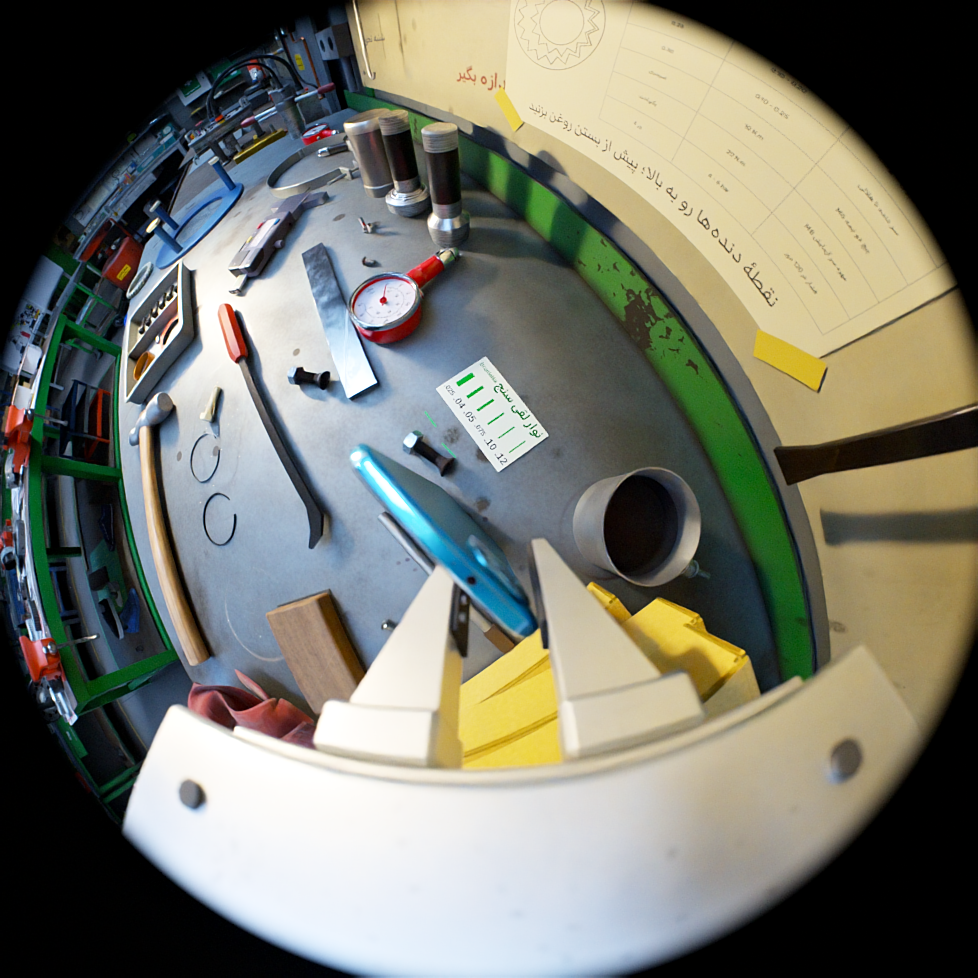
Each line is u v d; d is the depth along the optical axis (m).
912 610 0.050
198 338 0.237
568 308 0.248
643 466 0.237
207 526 0.221
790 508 0.178
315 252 0.241
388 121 0.131
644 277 0.189
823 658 0.161
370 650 0.218
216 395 0.226
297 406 0.233
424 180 0.263
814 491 0.124
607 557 0.171
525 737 0.121
